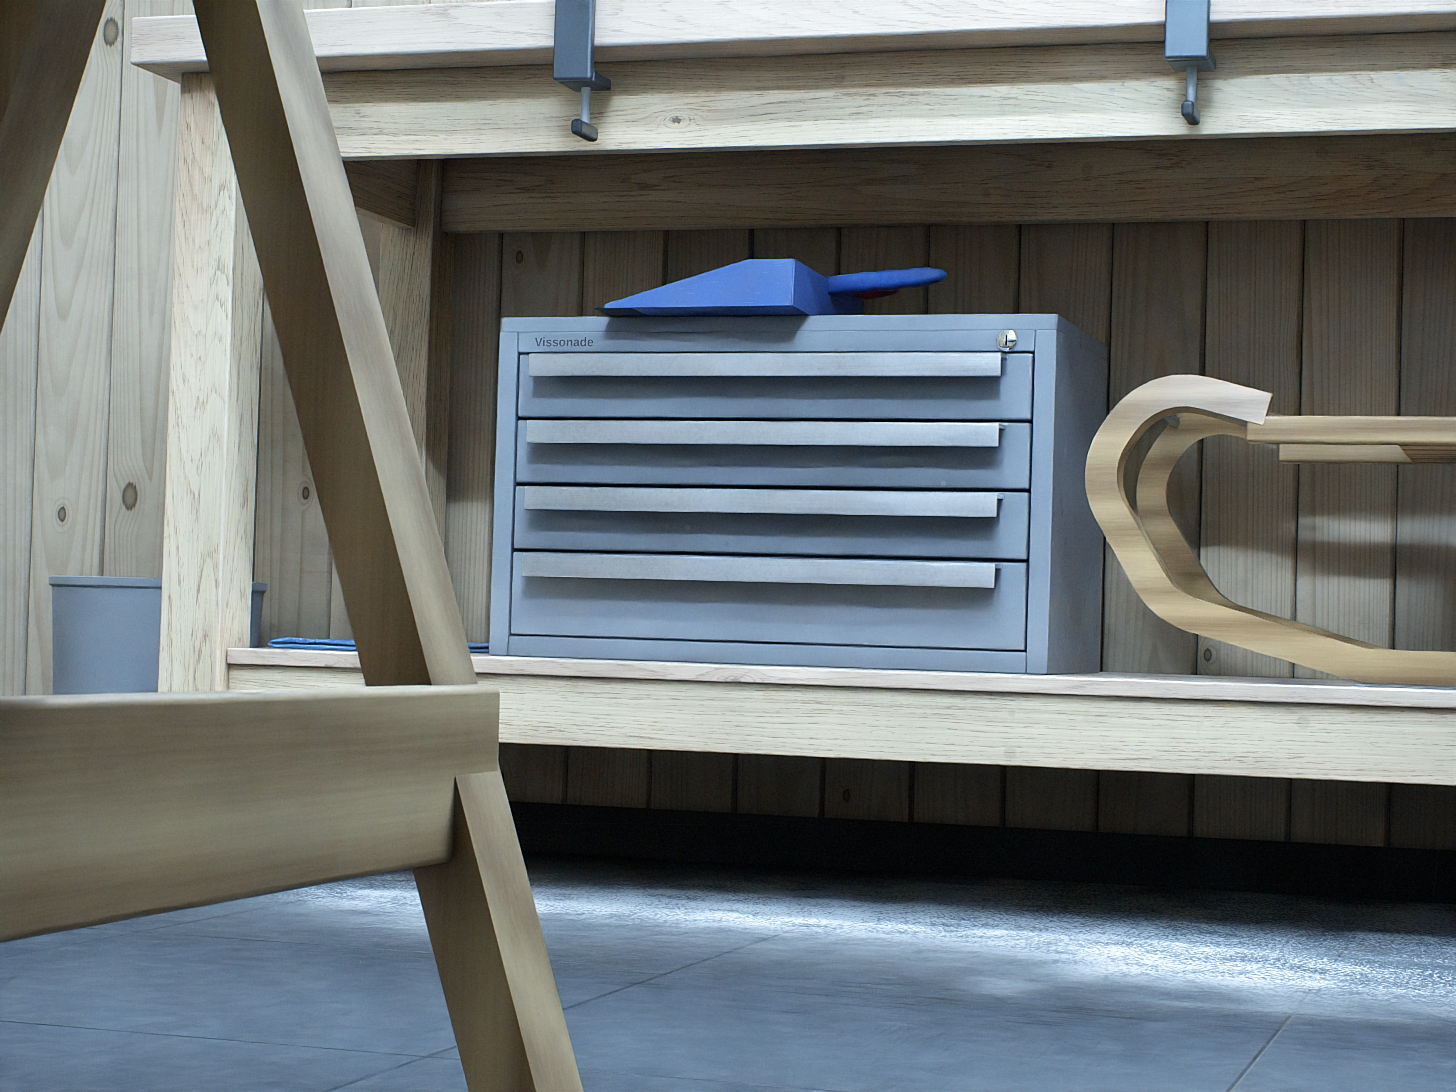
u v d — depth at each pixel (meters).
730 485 2.775
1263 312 3.081
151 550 3.501
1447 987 2.247
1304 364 3.064
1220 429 2.895
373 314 0.966
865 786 3.201
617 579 2.805
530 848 3.318
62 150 3.564
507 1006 0.907
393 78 2.779
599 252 3.329
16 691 3.554
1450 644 3.004
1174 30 2.453
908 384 2.719
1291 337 3.070
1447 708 2.440
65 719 0.680
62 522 3.542
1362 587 3.036
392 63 2.750
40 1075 1.623
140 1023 1.839
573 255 3.339
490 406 3.365
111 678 3.150
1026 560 2.974
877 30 2.553
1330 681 2.829
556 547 2.827
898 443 2.685
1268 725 2.486
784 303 2.706
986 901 2.864
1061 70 2.568
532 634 2.833
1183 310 3.108
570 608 2.820
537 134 2.728
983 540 2.690
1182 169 3.031
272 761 0.788
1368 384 3.042
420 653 0.921
